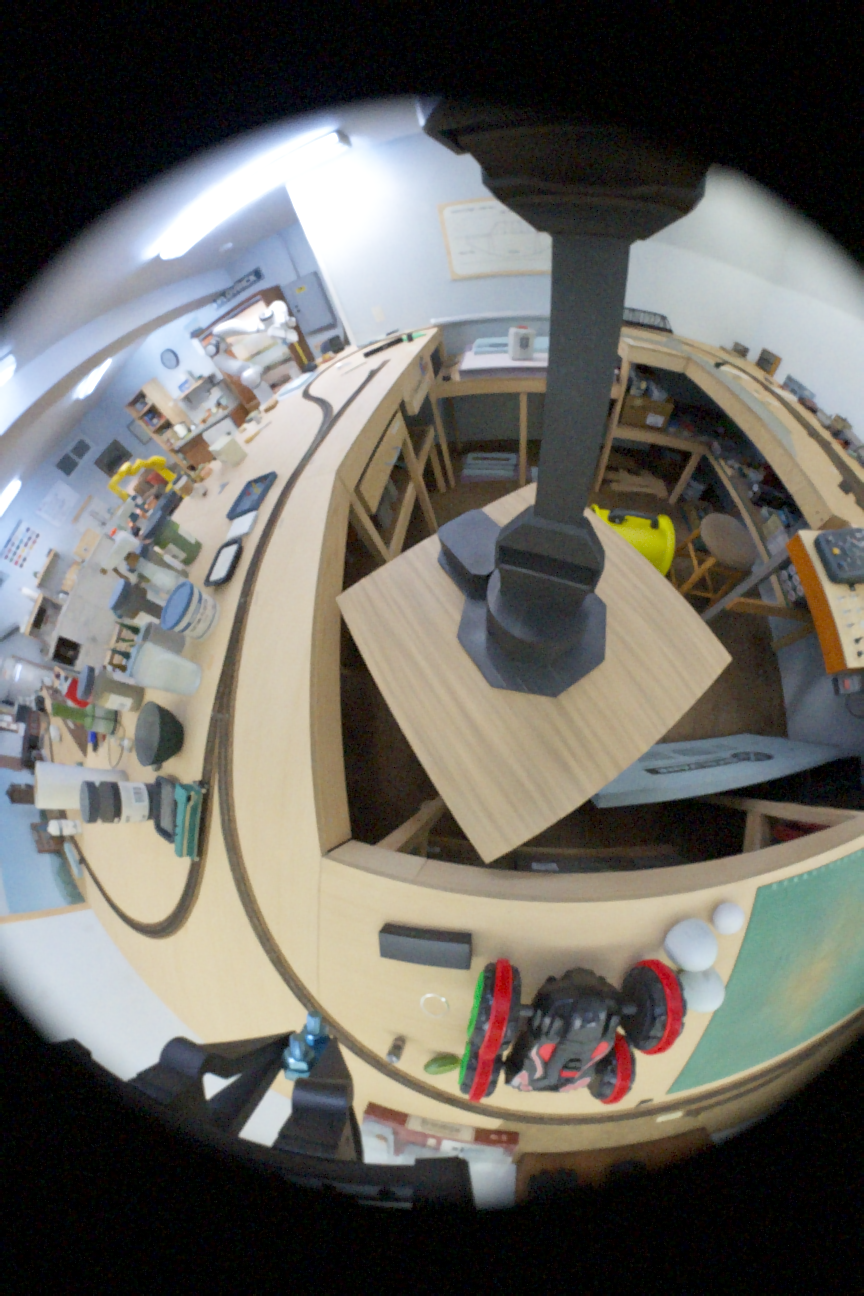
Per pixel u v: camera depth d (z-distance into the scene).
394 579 0.446
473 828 0.308
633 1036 0.094
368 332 1.171
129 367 1.125
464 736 0.348
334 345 1.115
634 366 0.989
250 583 0.467
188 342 1.228
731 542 0.821
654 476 1.677
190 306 0.740
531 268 0.702
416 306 1.007
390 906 0.260
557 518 0.202
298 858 0.294
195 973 0.217
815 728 0.747
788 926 0.122
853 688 0.264
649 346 0.698
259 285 0.953
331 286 0.810
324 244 0.529
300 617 0.418
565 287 0.067
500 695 0.358
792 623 0.963
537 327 1.076
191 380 1.638
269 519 0.528
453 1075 0.135
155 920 0.262
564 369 0.109
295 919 0.262
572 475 0.167
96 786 0.238
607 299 0.065
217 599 0.486
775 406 0.473
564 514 0.196
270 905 0.272
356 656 1.568
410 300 0.965
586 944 0.206
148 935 0.239
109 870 0.313
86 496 1.755
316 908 0.266
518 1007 0.134
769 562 0.594
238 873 0.286
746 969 0.119
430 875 0.298
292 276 0.965
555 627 0.290
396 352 0.920
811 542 0.357
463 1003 0.195
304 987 0.215
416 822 0.575
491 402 1.699
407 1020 0.189
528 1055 0.105
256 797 0.332
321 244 0.525
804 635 0.864
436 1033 0.176
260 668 0.402
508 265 0.706
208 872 0.297
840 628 0.290
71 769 0.255
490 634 0.375
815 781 0.550
